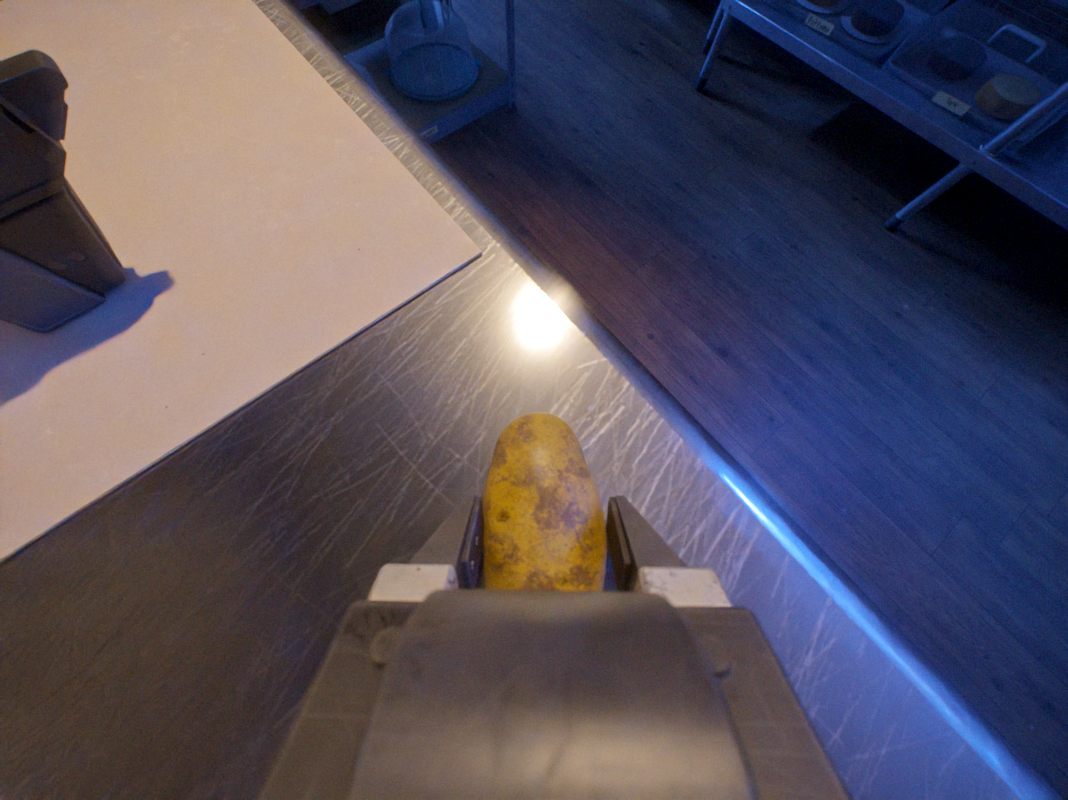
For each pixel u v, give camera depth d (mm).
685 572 87
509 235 194
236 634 132
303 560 140
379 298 174
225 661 129
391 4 1398
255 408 159
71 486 146
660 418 159
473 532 111
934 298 1215
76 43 233
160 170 199
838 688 128
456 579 93
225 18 242
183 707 125
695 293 1213
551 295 179
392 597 84
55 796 117
